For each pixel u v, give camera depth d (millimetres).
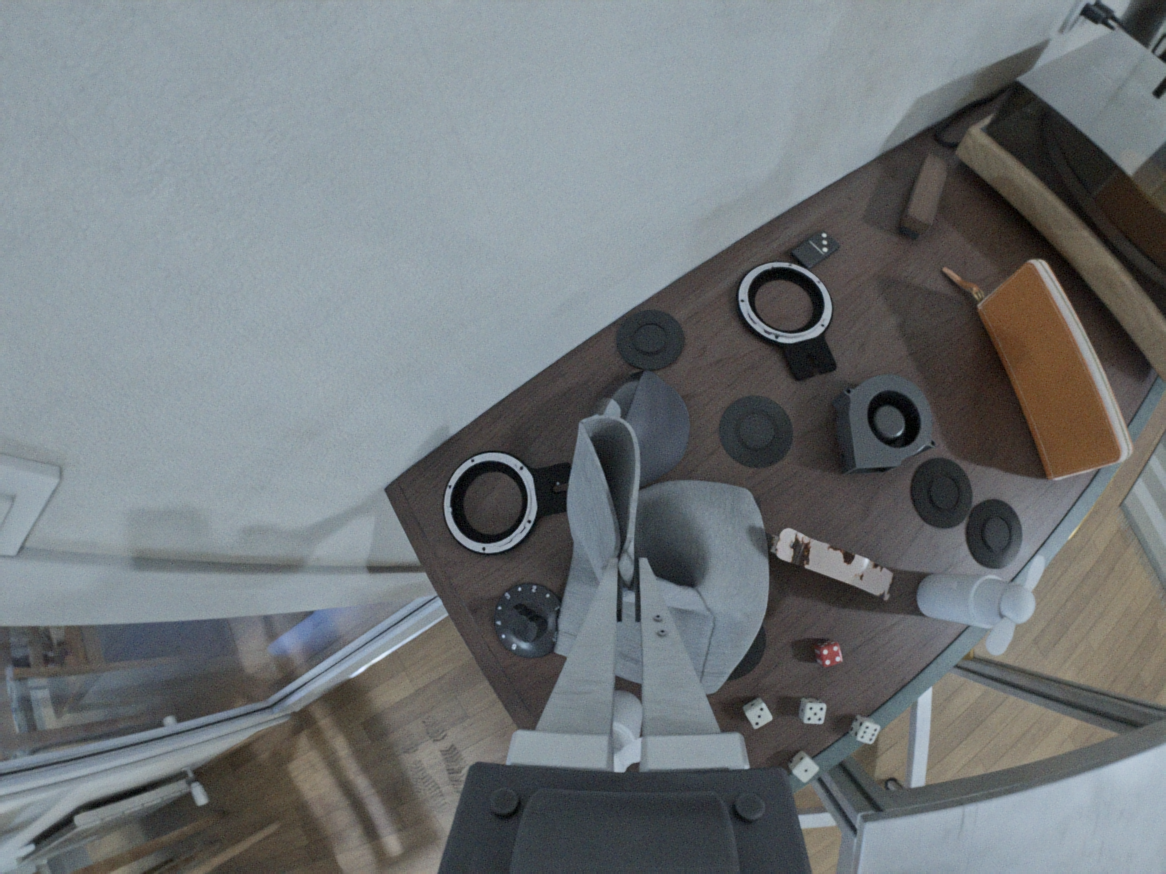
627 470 241
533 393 393
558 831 55
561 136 203
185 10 72
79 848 1174
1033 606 188
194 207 125
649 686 116
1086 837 195
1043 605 869
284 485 302
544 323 341
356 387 272
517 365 369
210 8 77
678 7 162
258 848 1067
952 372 330
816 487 332
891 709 280
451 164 183
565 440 377
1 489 124
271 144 127
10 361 104
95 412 152
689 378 371
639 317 390
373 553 515
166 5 67
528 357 369
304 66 111
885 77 279
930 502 308
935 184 341
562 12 143
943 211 366
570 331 373
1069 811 209
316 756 1124
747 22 185
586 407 381
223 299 164
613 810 60
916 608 294
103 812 684
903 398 314
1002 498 297
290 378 229
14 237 80
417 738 1093
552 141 203
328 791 1089
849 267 370
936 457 317
